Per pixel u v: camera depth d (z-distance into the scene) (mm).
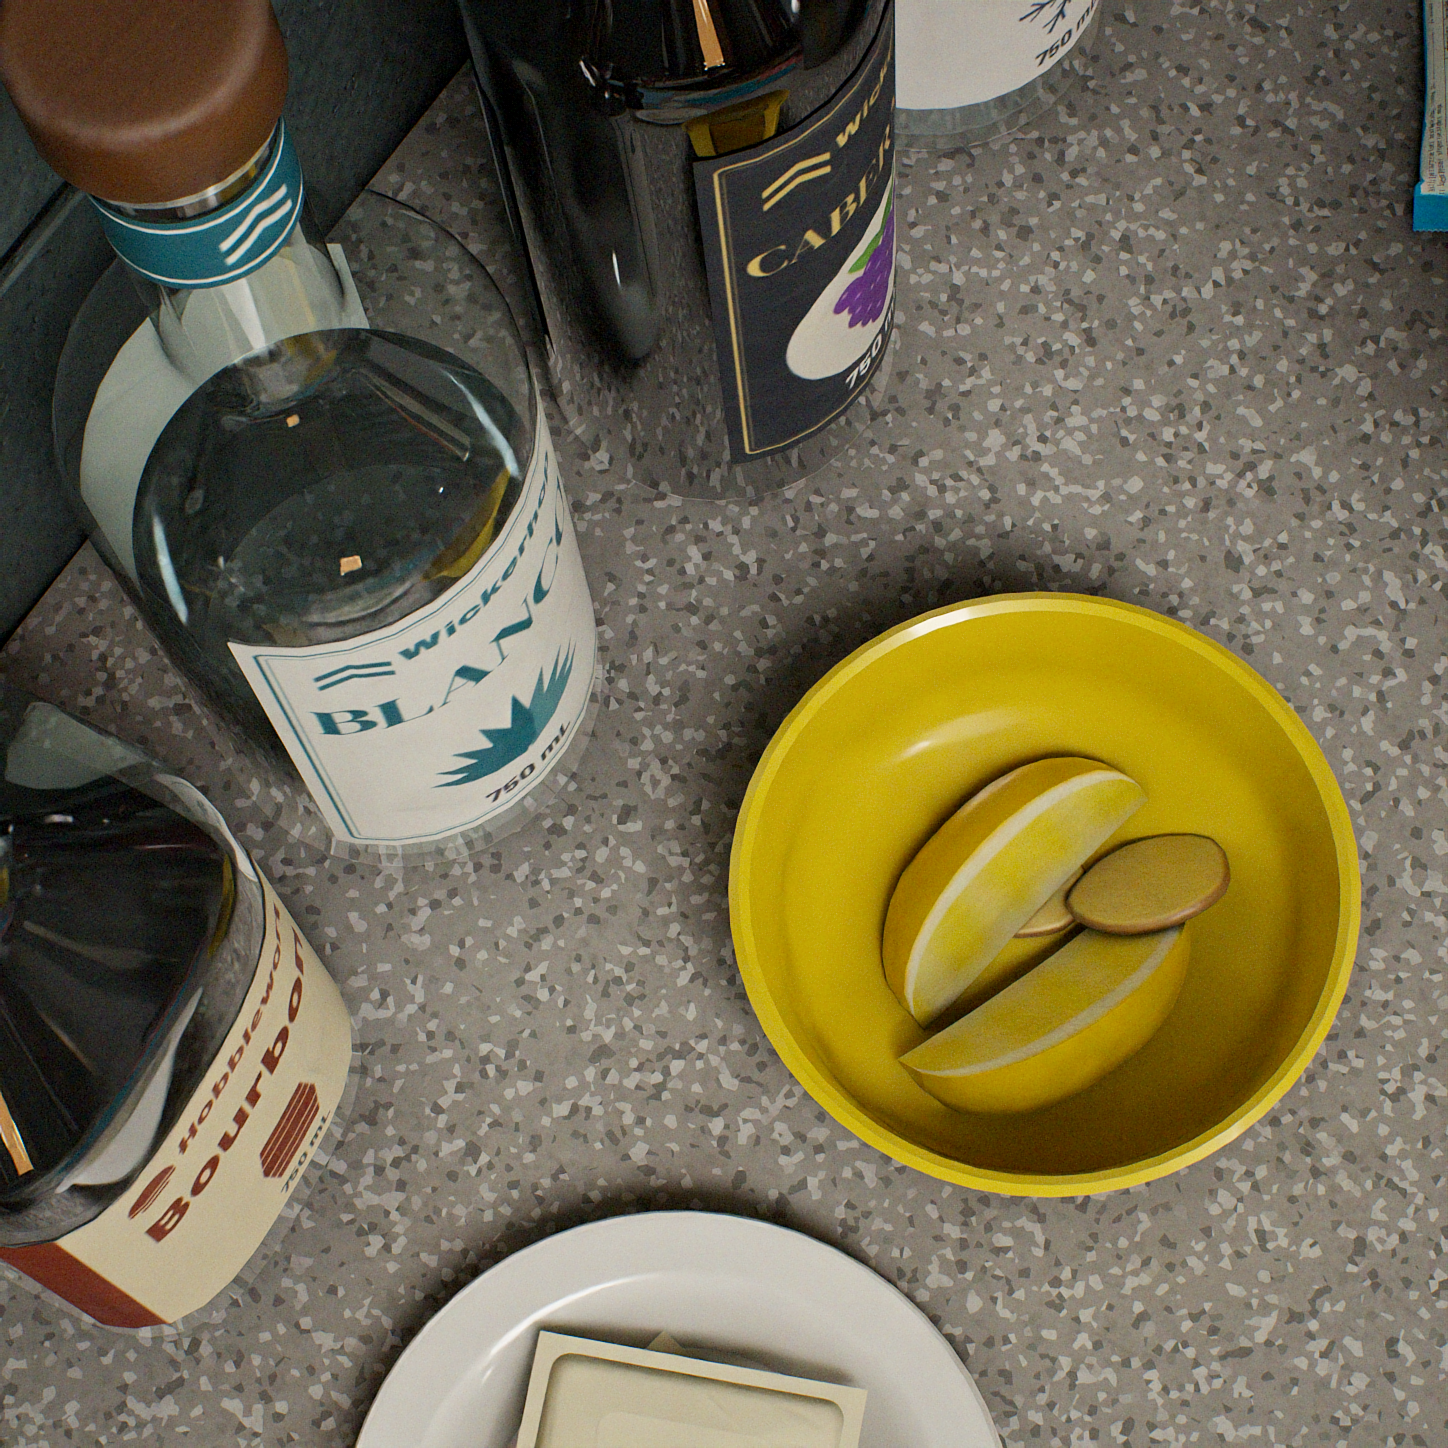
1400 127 767
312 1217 704
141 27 467
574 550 666
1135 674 697
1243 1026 688
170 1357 697
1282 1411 683
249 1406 693
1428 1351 685
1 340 669
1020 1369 688
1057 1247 695
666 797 728
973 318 758
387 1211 704
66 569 750
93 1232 593
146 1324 676
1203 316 755
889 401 753
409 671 612
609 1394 669
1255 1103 651
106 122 462
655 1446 664
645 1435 665
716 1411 667
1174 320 755
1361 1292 689
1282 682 729
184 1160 607
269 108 477
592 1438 666
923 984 696
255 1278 701
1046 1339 690
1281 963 688
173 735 737
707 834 725
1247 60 774
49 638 745
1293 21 776
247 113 471
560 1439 667
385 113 766
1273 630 733
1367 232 760
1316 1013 656
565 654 674
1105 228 763
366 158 771
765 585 741
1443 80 756
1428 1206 694
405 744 646
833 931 701
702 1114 707
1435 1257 691
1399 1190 695
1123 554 739
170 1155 598
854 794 705
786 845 692
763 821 676
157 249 501
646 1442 665
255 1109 633
